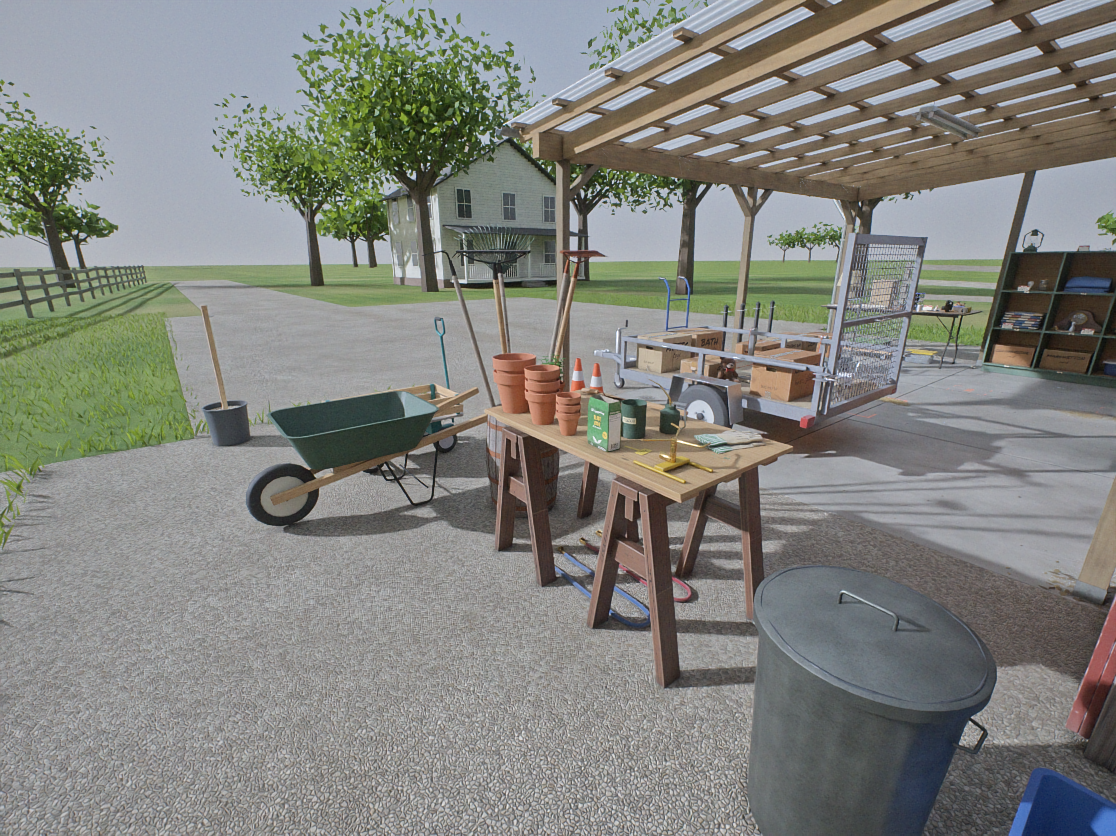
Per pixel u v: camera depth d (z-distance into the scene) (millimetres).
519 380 2253
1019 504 3061
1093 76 3785
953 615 1189
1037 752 1530
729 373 4071
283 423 2973
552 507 3046
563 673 1835
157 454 3963
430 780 1460
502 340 2533
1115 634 1445
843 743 1052
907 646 1077
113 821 1358
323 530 2823
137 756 1537
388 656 1919
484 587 2321
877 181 7591
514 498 2514
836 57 3516
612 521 1816
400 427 2851
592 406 1880
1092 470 3540
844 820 1111
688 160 5400
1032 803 1048
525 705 1704
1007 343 6627
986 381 6099
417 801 1403
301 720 1654
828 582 1297
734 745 1558
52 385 6147
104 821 1359
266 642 1994
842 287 3158
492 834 1321
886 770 1037
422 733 1605
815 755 1106
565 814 1368
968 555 2541
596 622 2051
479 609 2175
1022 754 1524
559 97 3928
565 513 2994
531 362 2265
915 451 3911
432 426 3998
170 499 3207
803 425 3375
